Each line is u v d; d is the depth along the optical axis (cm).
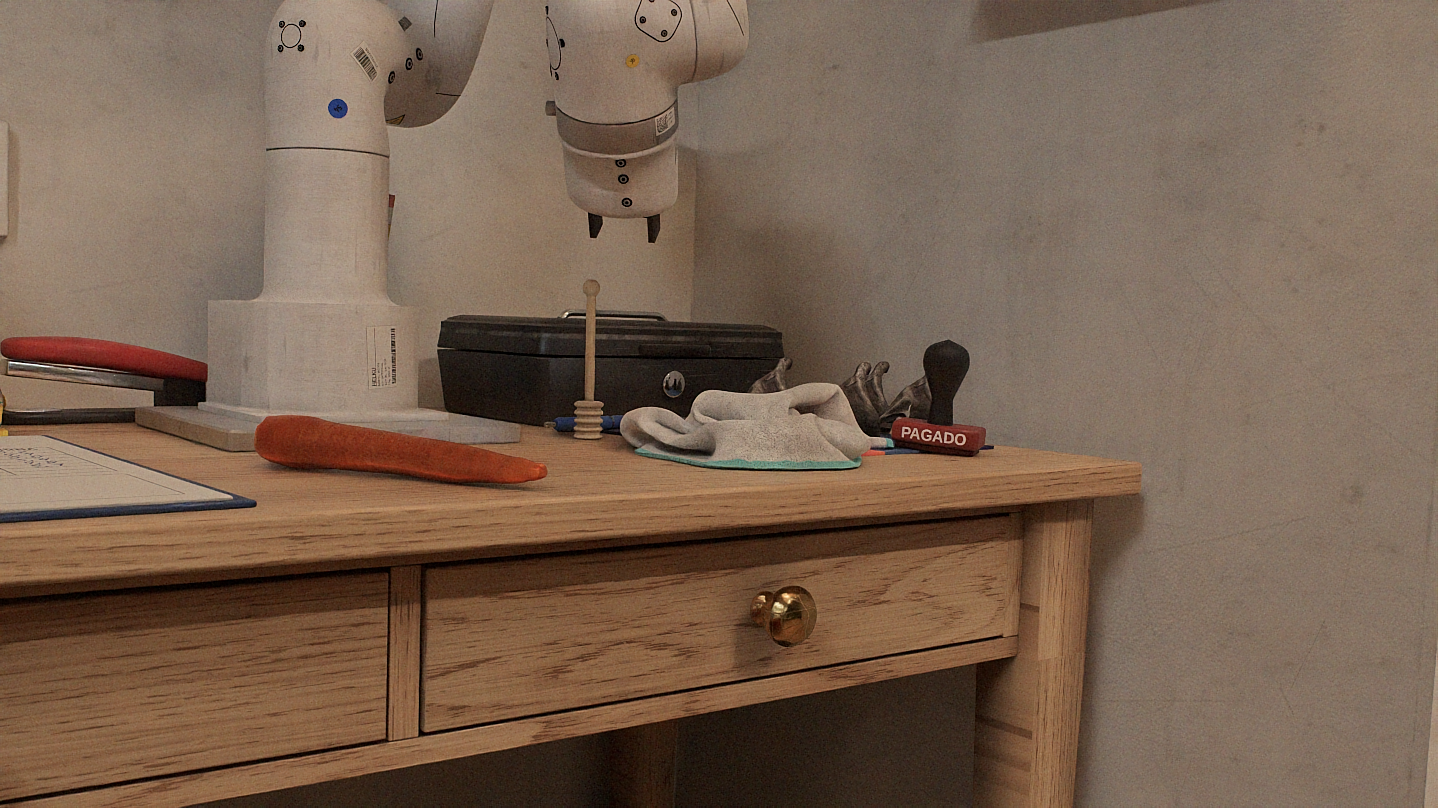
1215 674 92.7
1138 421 97.3
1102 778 100.1
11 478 61.2
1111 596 99.3
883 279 117.2
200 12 107.4
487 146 123.5
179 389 98.8
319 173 87.8
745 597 77.5
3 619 54.1
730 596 76.8
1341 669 85.6
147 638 57.6
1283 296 88.4
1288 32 87.7
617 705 72.9
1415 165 81.5
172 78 106.5
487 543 62.9
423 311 121.0
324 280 88.4
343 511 58.7
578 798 134.9
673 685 74.8
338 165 88.1
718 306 135.3
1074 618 93.5
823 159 122.9
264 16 110.5
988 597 90.1
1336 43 85.2
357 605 63.3
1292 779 88.3
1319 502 86.6
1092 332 100.3
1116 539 98.9
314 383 86.6
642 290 134.9
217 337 91.1
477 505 62.5
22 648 54.7
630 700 73.7
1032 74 104.2
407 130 118.7
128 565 53.3
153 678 57.9
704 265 137.0
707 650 76.1
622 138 84.6
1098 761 100.3
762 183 129.7
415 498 63.0
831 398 92.0
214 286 109.7
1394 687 82.9
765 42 129.0
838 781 122.6
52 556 51.6
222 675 59.7
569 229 129.4
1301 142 87.2
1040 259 103.9
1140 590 97.3
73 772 56.2
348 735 63.5
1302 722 87.7
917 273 114.1
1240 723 91.2
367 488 65.9
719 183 134.9
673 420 85.9
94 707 56.5
